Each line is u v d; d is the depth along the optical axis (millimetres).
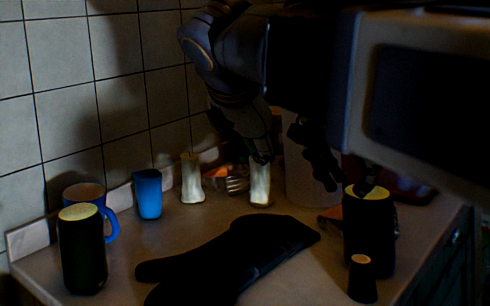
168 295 648
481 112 183
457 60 189
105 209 817
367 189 531
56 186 902
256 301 647
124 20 1014
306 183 930
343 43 239
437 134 201
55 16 890
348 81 240
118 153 1012
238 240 784
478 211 1181
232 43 346
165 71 1111
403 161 219
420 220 838
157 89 1093
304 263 732
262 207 956
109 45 986
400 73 213
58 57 897
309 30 272
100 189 889
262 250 748
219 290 653
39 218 869
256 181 955
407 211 878
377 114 227
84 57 941
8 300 836
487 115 181
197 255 749
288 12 294
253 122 478
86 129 949
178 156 1152
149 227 911
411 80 208
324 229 837
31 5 853
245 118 479
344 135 248
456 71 190
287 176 974
